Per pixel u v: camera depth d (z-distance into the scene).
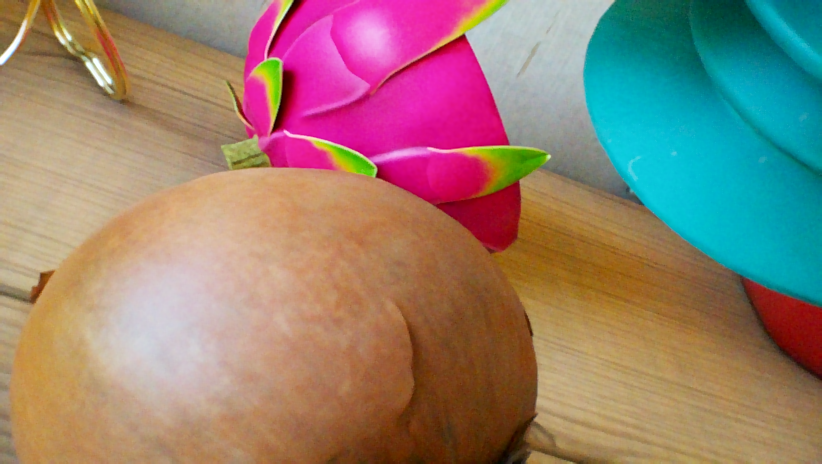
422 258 0.135
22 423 0.134
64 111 0.285
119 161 0.273
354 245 0.131
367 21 0.237
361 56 0.236
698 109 0.062
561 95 0.392
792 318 0.334
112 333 0.126
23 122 0.270
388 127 0.239
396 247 0.134
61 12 0.344
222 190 0.139
